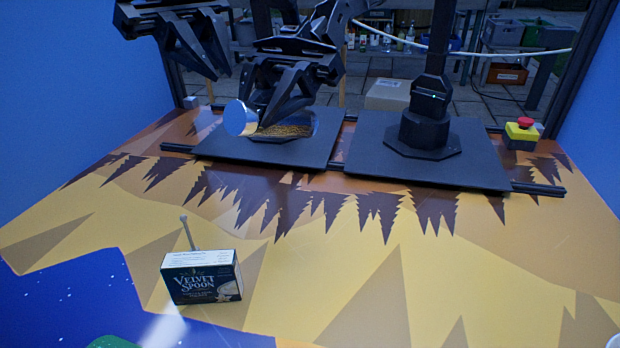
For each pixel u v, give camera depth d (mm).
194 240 617
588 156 749
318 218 661
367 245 596
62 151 773
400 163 778
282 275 544
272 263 566
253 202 709
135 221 667
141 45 980
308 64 370
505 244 587
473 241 596
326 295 510
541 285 512
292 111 385
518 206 674
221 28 399
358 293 511
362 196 717
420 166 765
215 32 394
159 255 588
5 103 639
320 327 465
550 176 761
